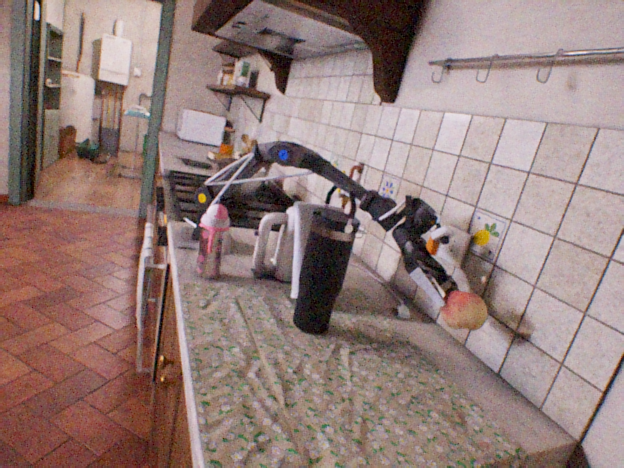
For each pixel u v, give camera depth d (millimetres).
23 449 1319
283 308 852
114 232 3375
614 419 598
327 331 800
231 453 465
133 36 6694
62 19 6207
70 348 1860
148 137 3694
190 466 602
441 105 1033
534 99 782
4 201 3413
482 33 924
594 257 640
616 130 628
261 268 982
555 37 751
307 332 766
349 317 882
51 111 4951
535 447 600
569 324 667
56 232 3095
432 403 649
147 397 1681
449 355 820
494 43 888
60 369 1715
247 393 571
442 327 945
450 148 973
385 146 1238
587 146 668
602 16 672
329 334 790
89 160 5833
